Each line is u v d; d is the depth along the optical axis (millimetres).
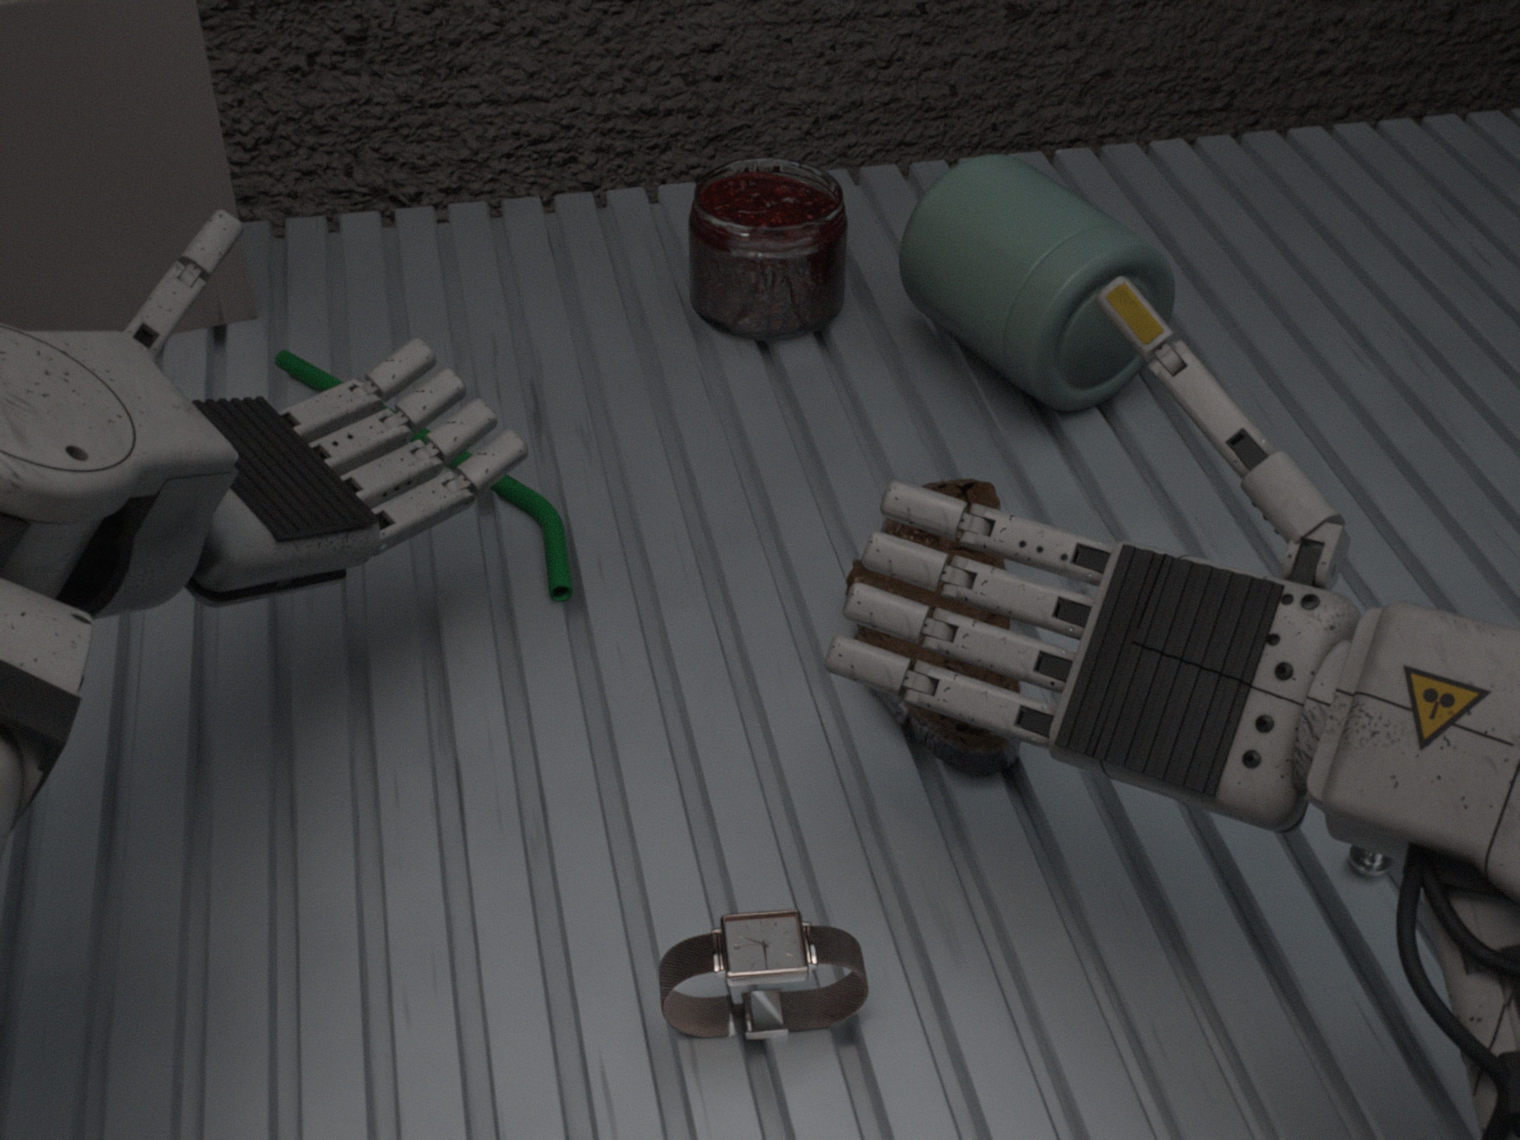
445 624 788
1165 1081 613
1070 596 627
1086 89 1630
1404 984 645
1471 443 901
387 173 1560
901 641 759
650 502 856
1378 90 1691
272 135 1517
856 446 893
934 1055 634
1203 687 586
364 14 1459
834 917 665
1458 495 867
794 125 1599
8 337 563
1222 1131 598
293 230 1051
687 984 641
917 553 645
